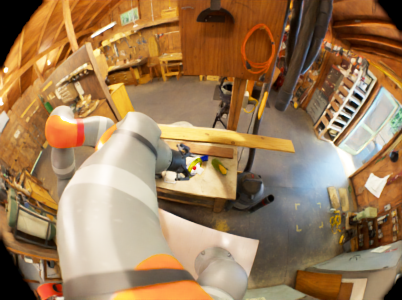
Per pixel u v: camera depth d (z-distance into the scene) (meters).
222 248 0.613
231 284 0.229
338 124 2.005
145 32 2.506
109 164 0.114
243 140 1.060
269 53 0.563
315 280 0.618
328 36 1.194
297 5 0.281
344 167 1.869
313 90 2.405
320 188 1.655
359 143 1.778
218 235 0.668
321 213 1.406
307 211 1.461
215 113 2.643
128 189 0.105
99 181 0.087
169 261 0.064
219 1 0.277
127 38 2.567
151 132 0.217
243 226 1.421
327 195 1.566
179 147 0.454
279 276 0.973
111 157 0.124
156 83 3.661
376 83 0.707
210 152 0.985
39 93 1.333
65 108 0.259
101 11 1.188
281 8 0.304
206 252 0.566
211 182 0.866
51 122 0.189
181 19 0.450
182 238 0.651
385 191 0.652
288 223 1.395
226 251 0.590
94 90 1.432
